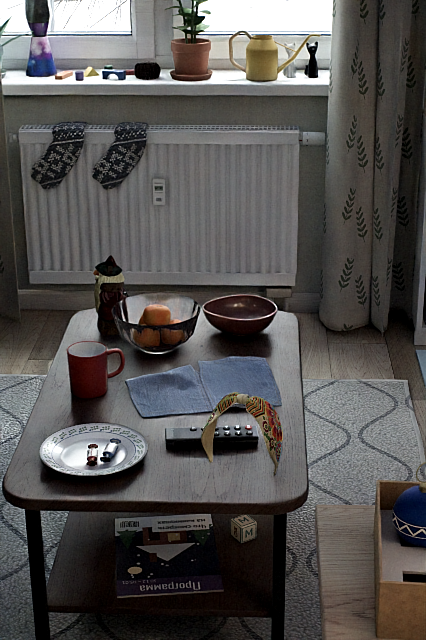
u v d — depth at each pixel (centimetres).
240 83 363.9
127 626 236.4
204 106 371.9
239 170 370.0
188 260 382.7
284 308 390.1
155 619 238.5
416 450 303.5
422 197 355.0
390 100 347.8
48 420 226.3
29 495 200.1
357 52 343.1
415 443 307.1
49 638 219.3
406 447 305.0
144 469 208.2
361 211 366.8
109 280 263.3
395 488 113.9
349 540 114.8
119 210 376.6
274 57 364.4
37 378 346.4
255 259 381.0
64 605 216.0
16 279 378.1
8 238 376.1
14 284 380.2
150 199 374.6
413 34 355.7
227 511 197.9
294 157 366.9
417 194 363.3
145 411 228.9
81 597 218.3
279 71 367.8
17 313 383.5
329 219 366.9
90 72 375.6
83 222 378.7
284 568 208.8
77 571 226.2
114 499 198.7
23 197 376.7
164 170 370.9
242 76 374.4
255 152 366.9
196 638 232.6
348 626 102.0
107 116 374.6
